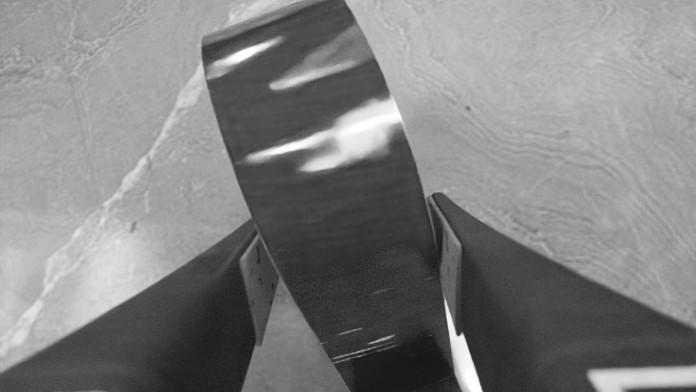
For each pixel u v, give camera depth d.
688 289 0.134
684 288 0.135
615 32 0.170
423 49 0.177
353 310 0.093
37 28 0.204
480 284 0.063
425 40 0.178
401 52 0.177
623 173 0.150
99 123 0.181
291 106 0.076
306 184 0.075
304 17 0.085
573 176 0.151
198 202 0.163
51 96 0.189
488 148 0.158
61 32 0.202
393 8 0.186
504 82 0.167
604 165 0.151
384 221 0.079
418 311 0.101
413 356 0.116
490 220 0.149
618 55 0.166
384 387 0.125
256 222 0.076
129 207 0.165
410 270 0.089
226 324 0.066
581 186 0.149
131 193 0.167
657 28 0.168
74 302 0.154
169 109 0.180
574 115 0.159
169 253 0.157
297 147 0.075
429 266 0.090
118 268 0.157
